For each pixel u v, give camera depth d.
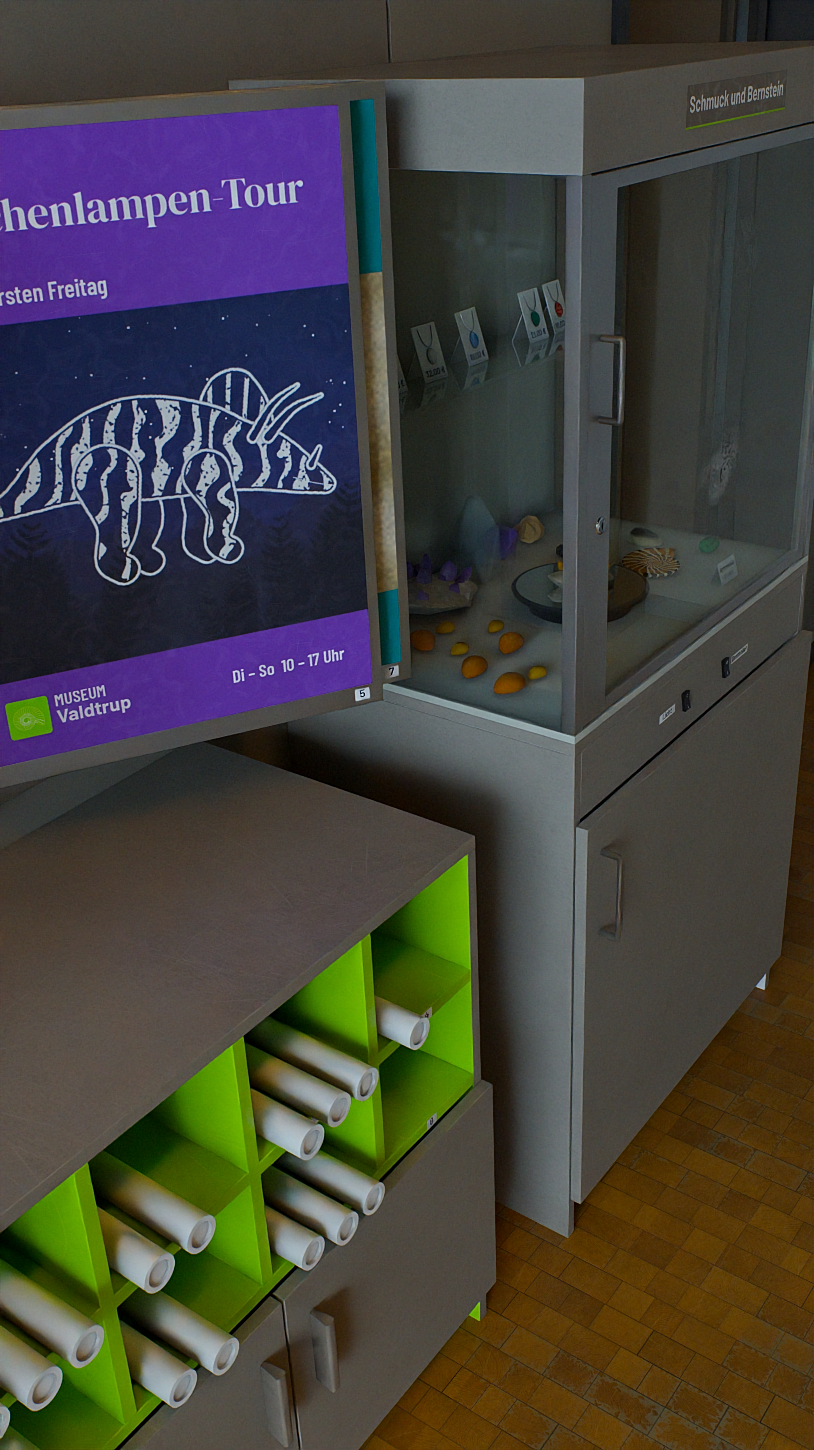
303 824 1.845
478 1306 2.179
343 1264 1.755
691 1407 2.046
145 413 1.590
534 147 1.596
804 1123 2.542
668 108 1.692
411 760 2.107
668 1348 2.136
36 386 1.530
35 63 1.583
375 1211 1.788
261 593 1.739
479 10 2.200
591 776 1.972
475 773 2.038
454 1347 2.154
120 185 1.481
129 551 1.649
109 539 1.633
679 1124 2.553
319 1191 1.782
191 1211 1.472
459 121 1.639
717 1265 2.270
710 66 1.751
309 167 1.551
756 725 2.399
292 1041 1.706
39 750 1.706
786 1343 2.135
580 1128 2.209
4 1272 1.411
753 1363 2.107
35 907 1.700
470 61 1.991
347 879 1.725
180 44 1.742
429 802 2.120
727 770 2.340
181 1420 1.547
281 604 1.756
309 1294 1.705
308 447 1.685
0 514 1.571
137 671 1.715
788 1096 2.605
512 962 2.149
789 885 3.209
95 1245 1.386
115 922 1.665
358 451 1.714
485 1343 2.158
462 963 1.886
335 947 1.604
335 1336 1.717
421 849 1.779
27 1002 1.538
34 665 1.659
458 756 2.045
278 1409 1.661
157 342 1.563
